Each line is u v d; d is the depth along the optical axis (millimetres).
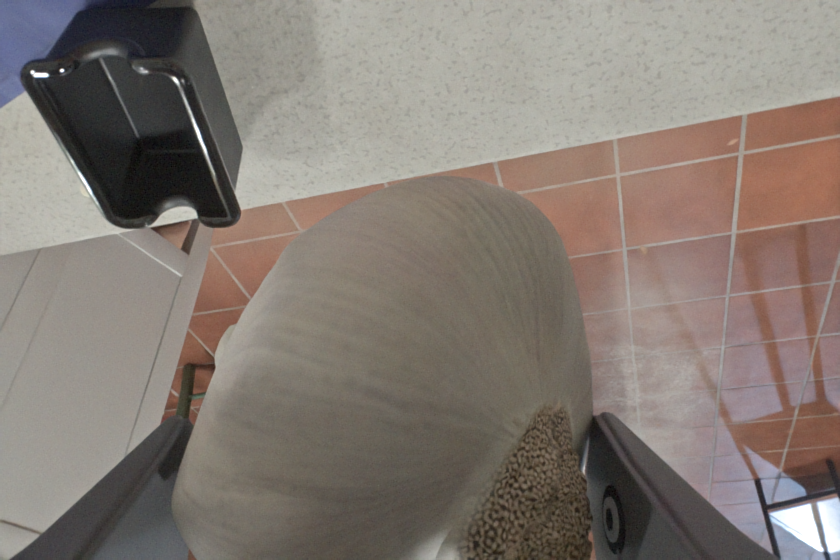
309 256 68
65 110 274
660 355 2112
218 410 67
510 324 73
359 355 60
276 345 62
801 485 2822
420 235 72
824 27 277
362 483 62
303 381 60
